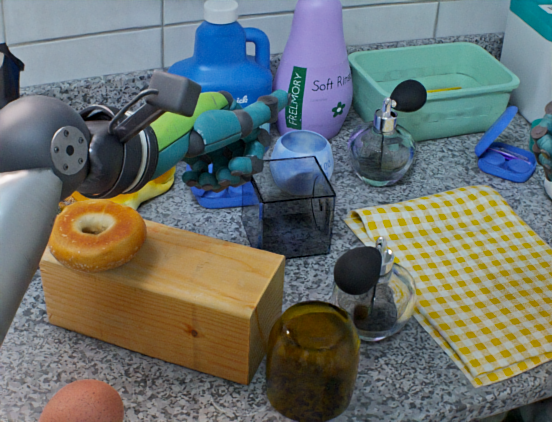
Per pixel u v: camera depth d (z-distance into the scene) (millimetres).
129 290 768
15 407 747
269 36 1175
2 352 802
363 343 840
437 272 926
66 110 563
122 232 770
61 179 555
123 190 615
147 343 799
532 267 941
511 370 812
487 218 1007
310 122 1107
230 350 765
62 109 560
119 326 799
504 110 1173
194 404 766
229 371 781
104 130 586
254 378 796
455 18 1262
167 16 1106
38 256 546
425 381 801
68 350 811
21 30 1045
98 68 1113
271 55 1181
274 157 1020
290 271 924
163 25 1112
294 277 916
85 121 623
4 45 907
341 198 1038
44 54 1075
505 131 1190
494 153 1108
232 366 776
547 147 665
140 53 1122
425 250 956
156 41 1121
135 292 766
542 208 1042
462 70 1256
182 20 1117
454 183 1076
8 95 944
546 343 840
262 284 766
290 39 1075
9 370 784
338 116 1120
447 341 841
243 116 682
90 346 817
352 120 1190
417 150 1135
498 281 918
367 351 831
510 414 1283
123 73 1120
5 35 1041
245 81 1039
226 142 675
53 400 691
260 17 1154
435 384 799
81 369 792
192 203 1015
